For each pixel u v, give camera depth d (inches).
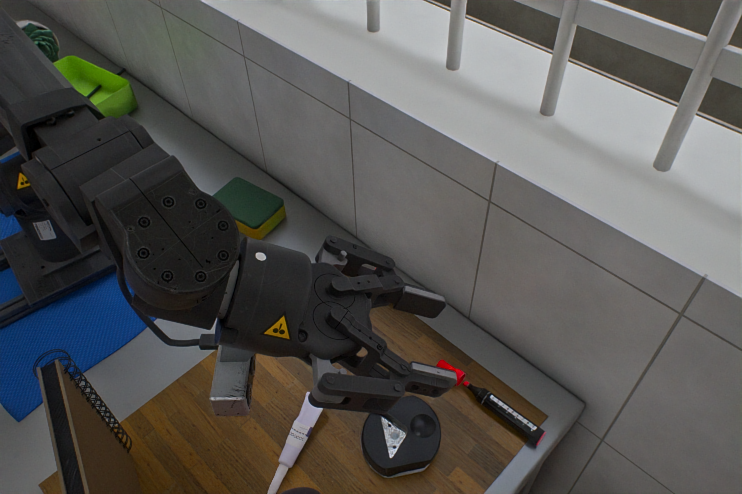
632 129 23.46
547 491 34.07
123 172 13.23
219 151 38.57
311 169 32.90
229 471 24.74
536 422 25.87
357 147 28.42
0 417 26.63
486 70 26.42
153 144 13.80
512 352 28.27
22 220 28.65
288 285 15.20
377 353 15.99
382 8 30.34
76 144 14.40
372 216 31.00
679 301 19.78
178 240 12.48
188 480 24.53
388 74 26.37
